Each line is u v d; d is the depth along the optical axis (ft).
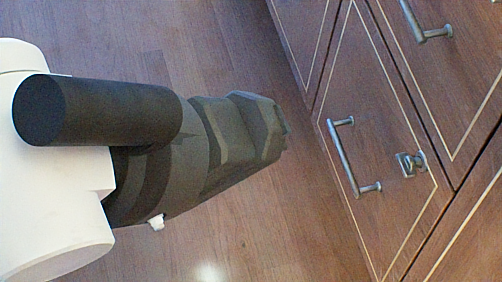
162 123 1.448
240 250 5.085
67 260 1.363
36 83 1.261
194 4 6.111
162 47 5.872
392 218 4.153
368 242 4.576
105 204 1.529
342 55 4.406
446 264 3.628
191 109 1.702
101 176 1.414
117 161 1.497
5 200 1.301
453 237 3.505
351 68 4.312
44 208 1.301
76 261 1.405
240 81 5.772
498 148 2.998
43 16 5.927
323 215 5.265
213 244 5.091
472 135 3.171
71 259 1.369
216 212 5.211
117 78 5.695
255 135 1.847
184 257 5.028
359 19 4.072
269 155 1.854
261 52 5.926
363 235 4.635
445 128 3.384
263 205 5.266
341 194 4.879
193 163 1.646
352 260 5.114
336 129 4.739
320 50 4.746
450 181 3.436
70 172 1.354
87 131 1.289
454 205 3.439
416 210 3.837
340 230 5.218
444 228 3.577
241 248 5.093
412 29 3.177
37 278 1.404
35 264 1.286
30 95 1.267
